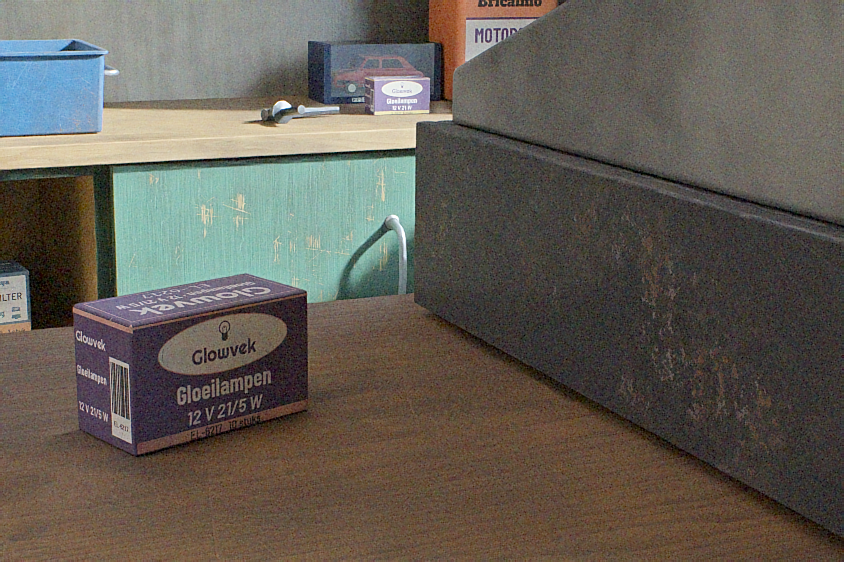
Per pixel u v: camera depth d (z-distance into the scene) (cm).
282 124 202.8
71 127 188.8
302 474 55.3
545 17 66.0
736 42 53.1
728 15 53.4
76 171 185.5
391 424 61.2
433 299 77.0
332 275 201.9
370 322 77.7
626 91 60.2
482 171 70.4
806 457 49.6
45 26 222.7
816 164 49.6
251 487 53.9
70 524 50.2
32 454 57.0
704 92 55.2
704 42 54.9
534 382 67.4
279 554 48.0
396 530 50.1
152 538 49.2
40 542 48.7
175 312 57.5
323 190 198.6
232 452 57.6
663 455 57.9
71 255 205.0
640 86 59.2
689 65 55.9
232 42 235.9
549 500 53.0
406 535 49.7
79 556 47.6
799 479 50.0
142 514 51.2
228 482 54.4
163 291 61.0
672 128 57.4
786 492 50.8
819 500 49.1
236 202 193.6
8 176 182.0
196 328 57.8
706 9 54.6
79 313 58.3
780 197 51.5
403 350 72.4
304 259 199.6
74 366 69.0
